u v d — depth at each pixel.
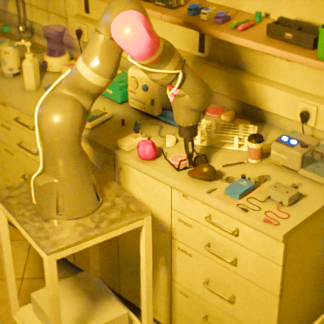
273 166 2.701
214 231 2.613
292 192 2.472
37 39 3.867
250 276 2.566
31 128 3.188
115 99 3.163
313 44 2.475
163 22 3.229
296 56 2.459
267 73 2.917
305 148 2.630
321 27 2.375
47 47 3.761
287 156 2.643
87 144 2.977
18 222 2.537
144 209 2.591
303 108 2.761
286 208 2.457
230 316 2.741
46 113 2.365
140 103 3.064
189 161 2.655
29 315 2.980
